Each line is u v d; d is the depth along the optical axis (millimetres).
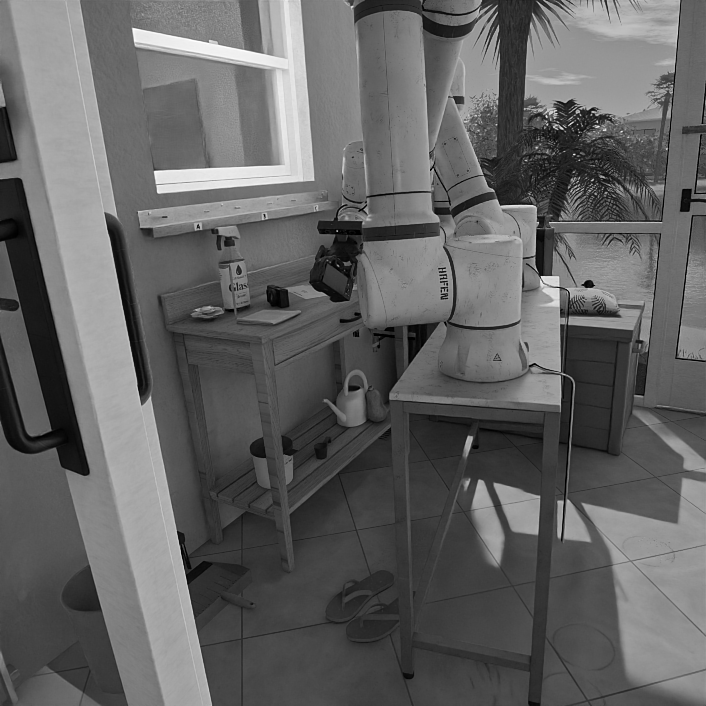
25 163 335
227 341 1585
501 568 1726
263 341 1494
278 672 1408
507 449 2445
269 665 1430
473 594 1628
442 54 1173
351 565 1784
